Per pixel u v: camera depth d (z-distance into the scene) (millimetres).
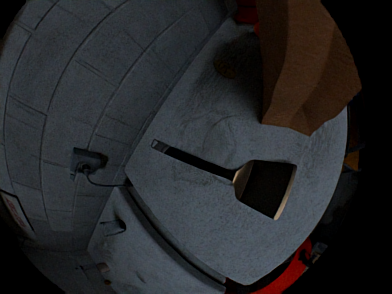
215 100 311
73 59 207
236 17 336
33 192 172
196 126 319
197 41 491
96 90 313
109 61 294
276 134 193
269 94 152
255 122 232
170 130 364
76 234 438
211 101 317
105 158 454
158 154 359
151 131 409
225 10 470
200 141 299
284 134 180
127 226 327
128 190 479
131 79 384
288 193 121
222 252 152
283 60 66
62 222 324
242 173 210
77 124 308
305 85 68
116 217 373
